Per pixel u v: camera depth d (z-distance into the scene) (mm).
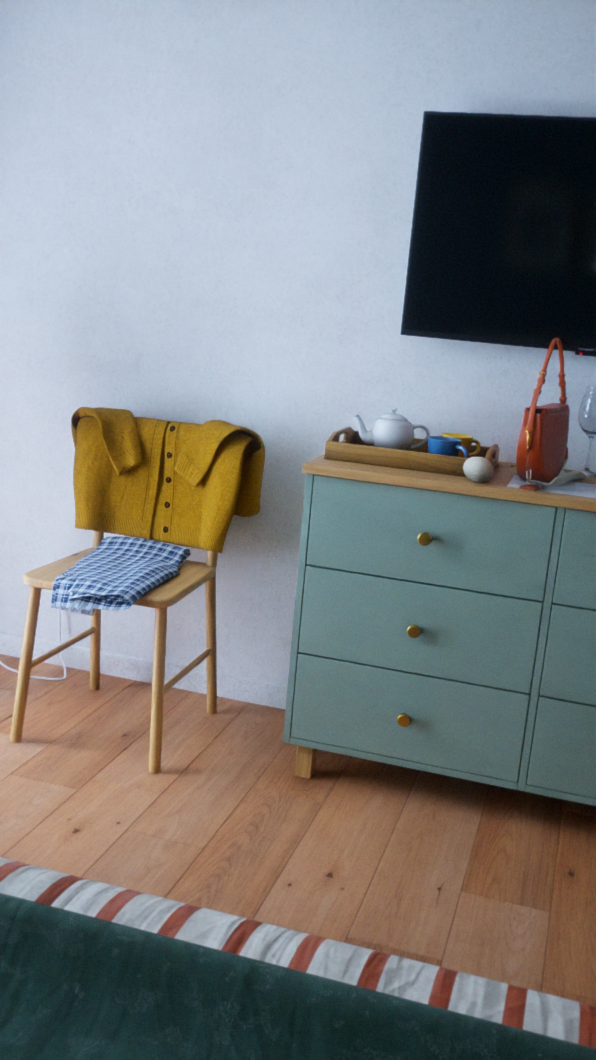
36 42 2996
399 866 2326
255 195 2899
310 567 2565
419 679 2539
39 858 2232
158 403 3095
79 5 2940
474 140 2639
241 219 2923
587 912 2210
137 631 3257
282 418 2996
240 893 2168
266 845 2365
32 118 3042
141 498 2980
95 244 3059
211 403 3048
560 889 2290
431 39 2695
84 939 928
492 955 2033
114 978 909
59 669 3311
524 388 2790
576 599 2396
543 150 2598
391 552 2500
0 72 3044
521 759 2506
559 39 2610
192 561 2961
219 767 2730
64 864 2218
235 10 2821
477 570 2449
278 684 3152
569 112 2634
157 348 3064
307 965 1014
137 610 3243
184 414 3079
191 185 2945
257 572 3106
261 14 2804
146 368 3086
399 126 2757
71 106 3002
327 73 2784
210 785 2627
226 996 886
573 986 1960
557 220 2619
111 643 3291
